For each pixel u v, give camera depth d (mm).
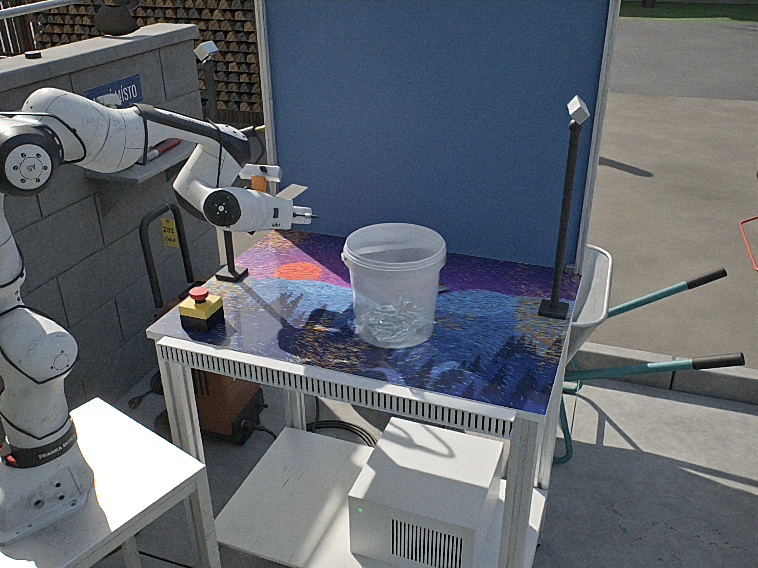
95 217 2519
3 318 1188
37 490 1279
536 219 1735
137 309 2829
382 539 1760
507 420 1250
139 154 1240
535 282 1703
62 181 2341
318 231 1978
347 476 2071
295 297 1650
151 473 1407
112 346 2711
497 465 1836
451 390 1322
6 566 1209
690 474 2398
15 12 2185
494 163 1711
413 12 1624
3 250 1113
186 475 1401
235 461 2479
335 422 2647
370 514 1736
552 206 1706
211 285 1708
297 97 1822
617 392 2810
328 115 1813
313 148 1870
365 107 1767
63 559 1221
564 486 2354
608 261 2525
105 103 2321
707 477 2384
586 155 1625
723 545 2128
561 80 1573
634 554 2102
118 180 2393
